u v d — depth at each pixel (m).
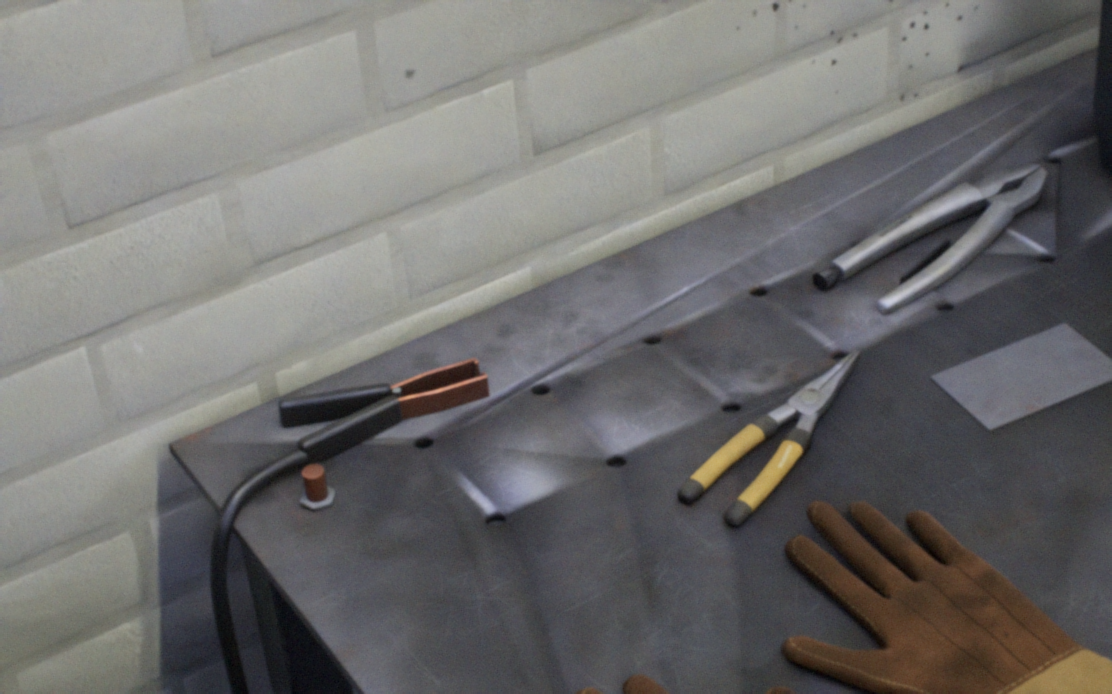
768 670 1.279
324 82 1.425
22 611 1.522
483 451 1.458
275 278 1.490
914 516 1.364
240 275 1.473
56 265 1.383
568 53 1.535
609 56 1.557
